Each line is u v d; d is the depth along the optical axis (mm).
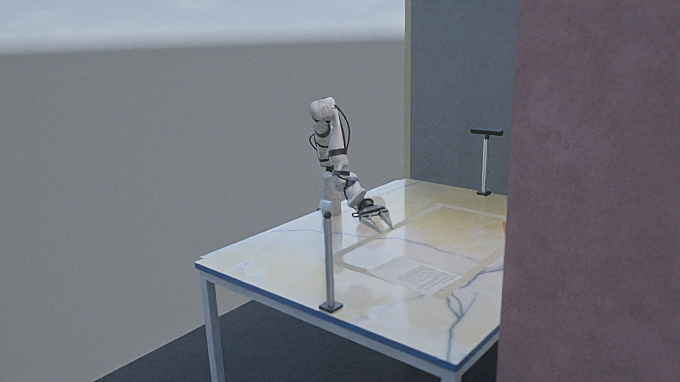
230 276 2135
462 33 4197
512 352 1552
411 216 2729
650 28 1154
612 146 1257
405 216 2732
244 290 2115
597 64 1234
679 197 1198
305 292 1985
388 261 2220
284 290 2005
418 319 1781
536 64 1316
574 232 1359
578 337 1420
